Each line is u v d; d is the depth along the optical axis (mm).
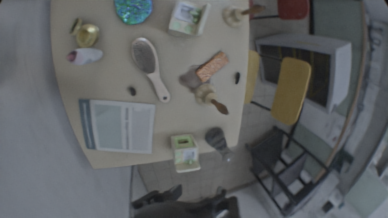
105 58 336
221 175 1992
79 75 328
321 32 1009
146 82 410
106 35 304
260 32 1126
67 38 258
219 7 347
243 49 437
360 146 964
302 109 1723
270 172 1286
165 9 317
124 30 315
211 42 401
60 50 265
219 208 167
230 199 159
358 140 1008
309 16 1107
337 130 1098
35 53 197
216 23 373
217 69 435
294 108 624
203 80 441
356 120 1039
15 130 140
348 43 448
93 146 448
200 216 126
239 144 1767
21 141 159
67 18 225
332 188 1225
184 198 2052
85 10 239
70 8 212
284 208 1105
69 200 306
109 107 405
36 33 174
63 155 348
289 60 596
